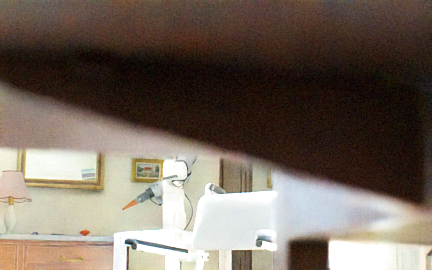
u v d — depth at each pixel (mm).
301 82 626
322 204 862
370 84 638
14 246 4431
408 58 588
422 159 643
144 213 5108
